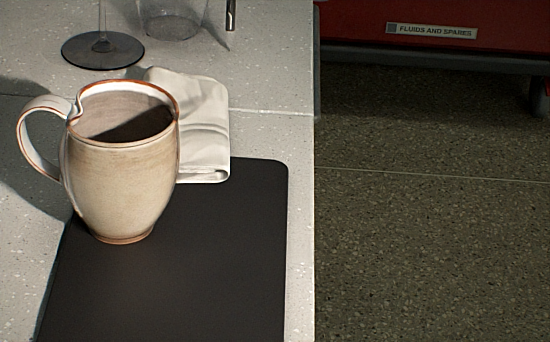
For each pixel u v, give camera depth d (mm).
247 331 790
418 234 2389
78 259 842
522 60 2638
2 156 953
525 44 2622
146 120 868
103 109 862
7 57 1089
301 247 879
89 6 1188
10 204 899
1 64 1078
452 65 2644
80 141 791
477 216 2456
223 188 928
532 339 2144
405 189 2522
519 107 2850
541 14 2577
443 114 2797
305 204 926
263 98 1059
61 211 896
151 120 865
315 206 2447
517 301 2232
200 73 1089
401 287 2244
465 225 2427
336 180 2533
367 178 2547
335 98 2826
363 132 2705
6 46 1107
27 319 792
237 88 1070
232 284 830
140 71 1084
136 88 853
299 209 919
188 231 878
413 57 2635
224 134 974
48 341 769
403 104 2824
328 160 2596
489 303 2222
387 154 2633
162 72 1034
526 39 2614
